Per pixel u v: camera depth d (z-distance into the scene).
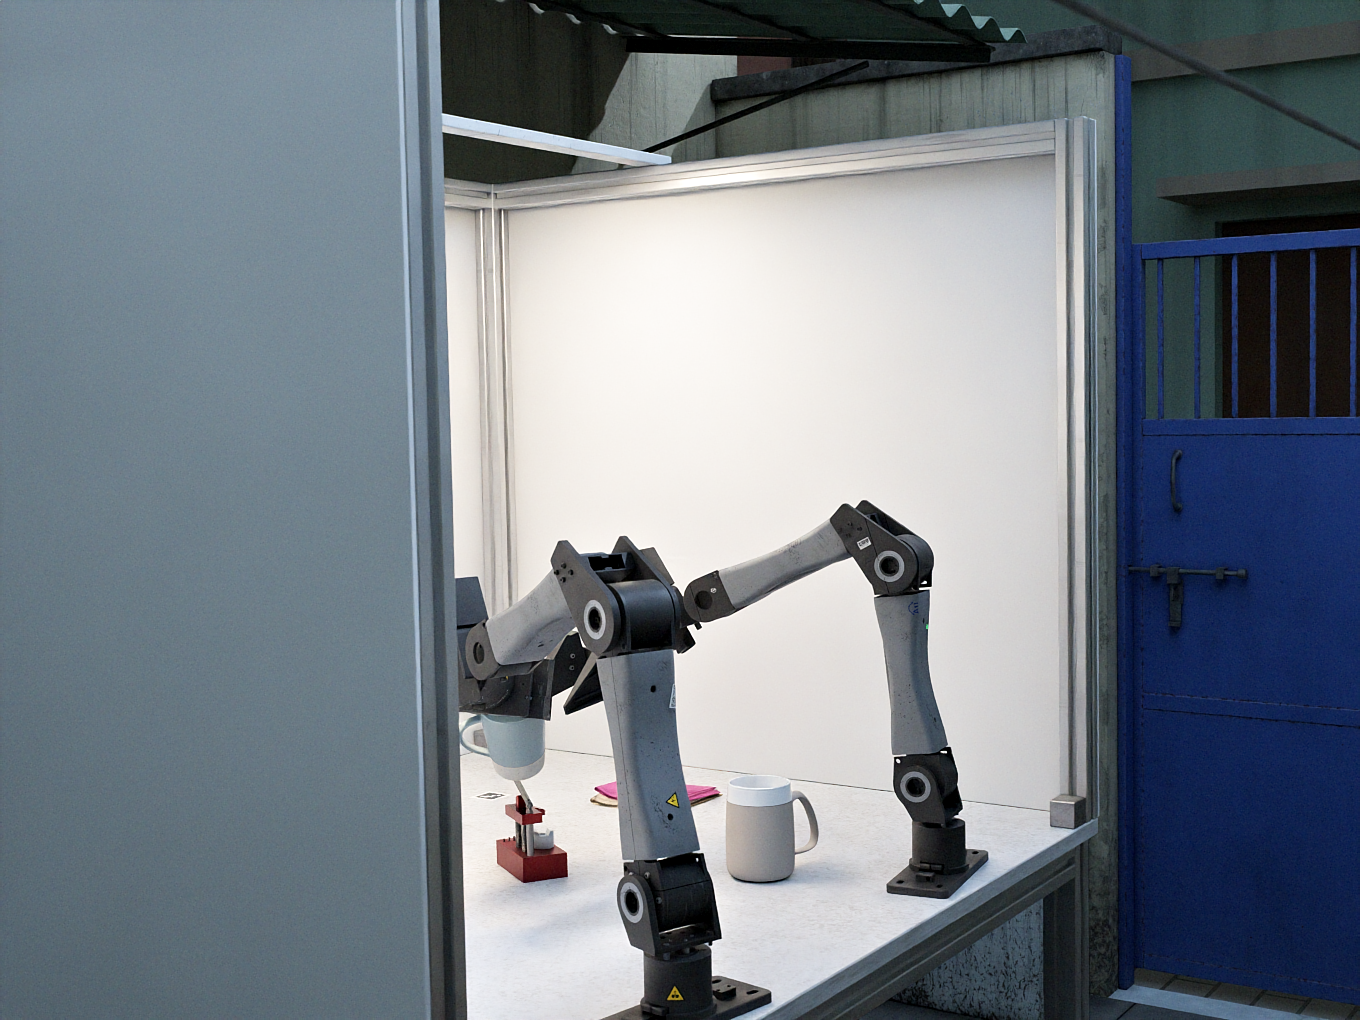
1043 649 2.360
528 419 2.845
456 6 3.795
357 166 1.202
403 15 1.179
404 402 1.191
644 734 1.603
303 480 1.252
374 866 1.236
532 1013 1.624
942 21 3.605
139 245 1.337
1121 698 4.215
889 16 3.661
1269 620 4.067
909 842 2.219
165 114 1.310
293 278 1.244
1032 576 2.363
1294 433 4.006
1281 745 4.070
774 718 2.612
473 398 2.837
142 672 1.368
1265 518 4.057
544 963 1.768
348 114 1.203
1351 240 3.908
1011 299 2.354
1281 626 4.052
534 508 2.849
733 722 2.654
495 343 2.822
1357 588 3.951
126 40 1.330
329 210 1.220
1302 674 4.032
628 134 4.347
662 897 1.566
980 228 2.373
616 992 1.677
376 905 1.237
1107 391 4.128
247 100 1.259
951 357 2.410
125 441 1.361
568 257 2.777
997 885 2.052
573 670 2.169
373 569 1.218
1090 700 2.299
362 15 1.190
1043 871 2.199
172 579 1.340
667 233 2.666
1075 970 2.303
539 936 1.858
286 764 1.281
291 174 1.239
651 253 2.685
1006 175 2.347
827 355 2.521
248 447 1.282
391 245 1.188
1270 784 4.090
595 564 1.669
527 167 4.013
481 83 3.871
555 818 2.385
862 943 1.812
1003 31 3.758
